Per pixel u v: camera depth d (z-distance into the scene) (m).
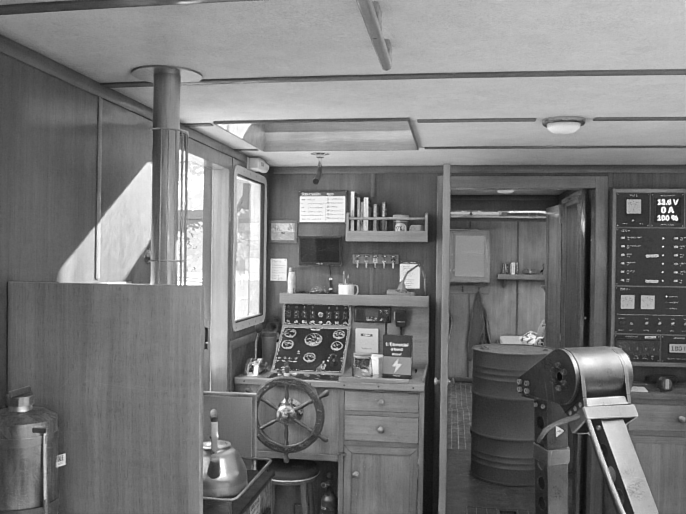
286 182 3.933
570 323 5.056
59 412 1.606
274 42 1.638
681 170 3.615
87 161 1.986
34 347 1.616
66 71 1.855
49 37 1.603
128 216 2.246
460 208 5.568
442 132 2.797
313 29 1.540
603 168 3.674
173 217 1.915
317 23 1.499
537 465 0.959
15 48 1.632
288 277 3.826
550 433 0.939
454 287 8.720
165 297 1.568
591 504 3.678
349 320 3.726
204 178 3.290
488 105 2.287
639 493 0.787
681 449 3.313
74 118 1.912
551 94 2.116
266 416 3.351
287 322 3.773
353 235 3.667
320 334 3.698
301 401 3.326
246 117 2.540
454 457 5.424
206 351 3.289
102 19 1.479
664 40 1.566
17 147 1.659
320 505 3.682
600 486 3.672
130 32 1.568
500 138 2.915
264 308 3.881
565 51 1.671
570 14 1.415
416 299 3.637
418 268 3.820
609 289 3.645
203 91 2.139
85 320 1.596
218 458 1.780
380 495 3.274
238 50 1.705
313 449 3.317
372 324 3.728
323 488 3.680
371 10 1.248
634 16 1.416
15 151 1.652
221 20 1.485
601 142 2.967
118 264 2.183
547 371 0.898
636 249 3.585
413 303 3.639
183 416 1.561
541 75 1.874
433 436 3.812
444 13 1.426
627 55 1.691
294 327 3.754
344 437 3.295
